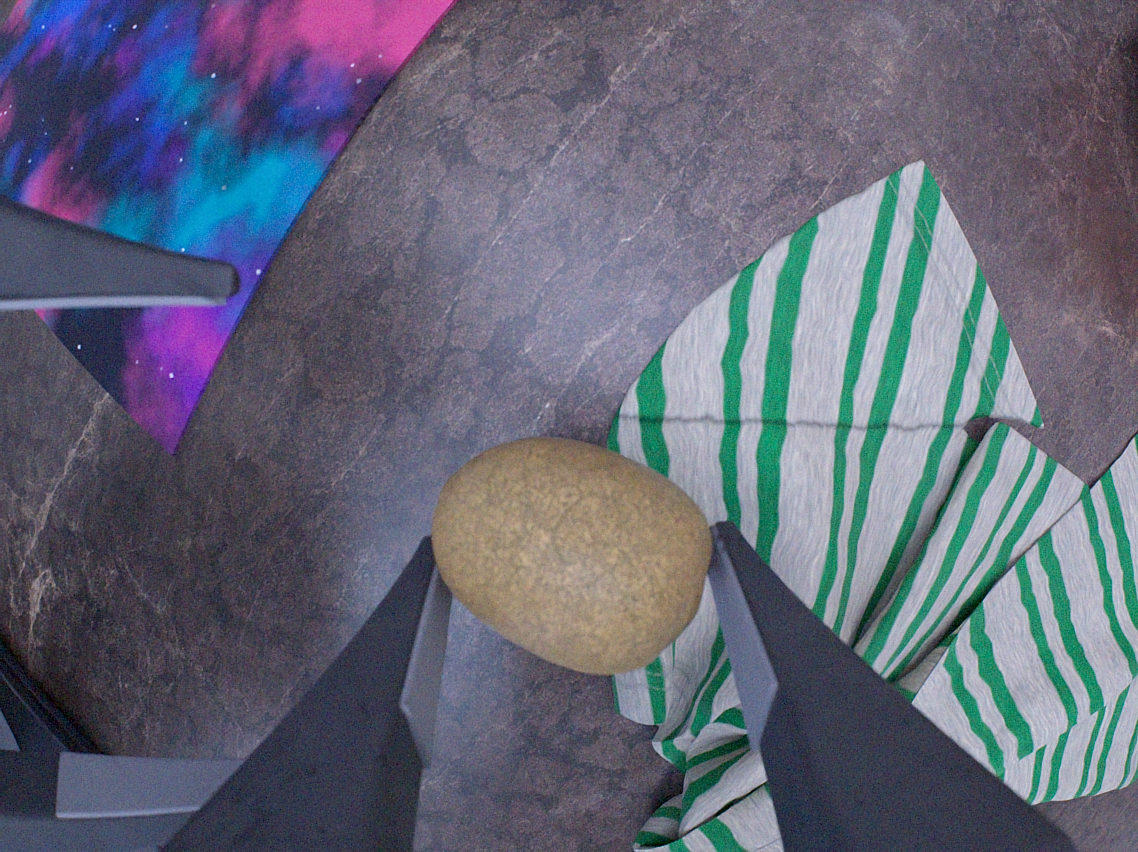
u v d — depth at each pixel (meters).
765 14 0.176
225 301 0.070
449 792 0.227
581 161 0.189
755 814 0.189
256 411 0.210
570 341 0.198
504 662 0.216
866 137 0.180
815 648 0.086
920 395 0.189
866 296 0.186
